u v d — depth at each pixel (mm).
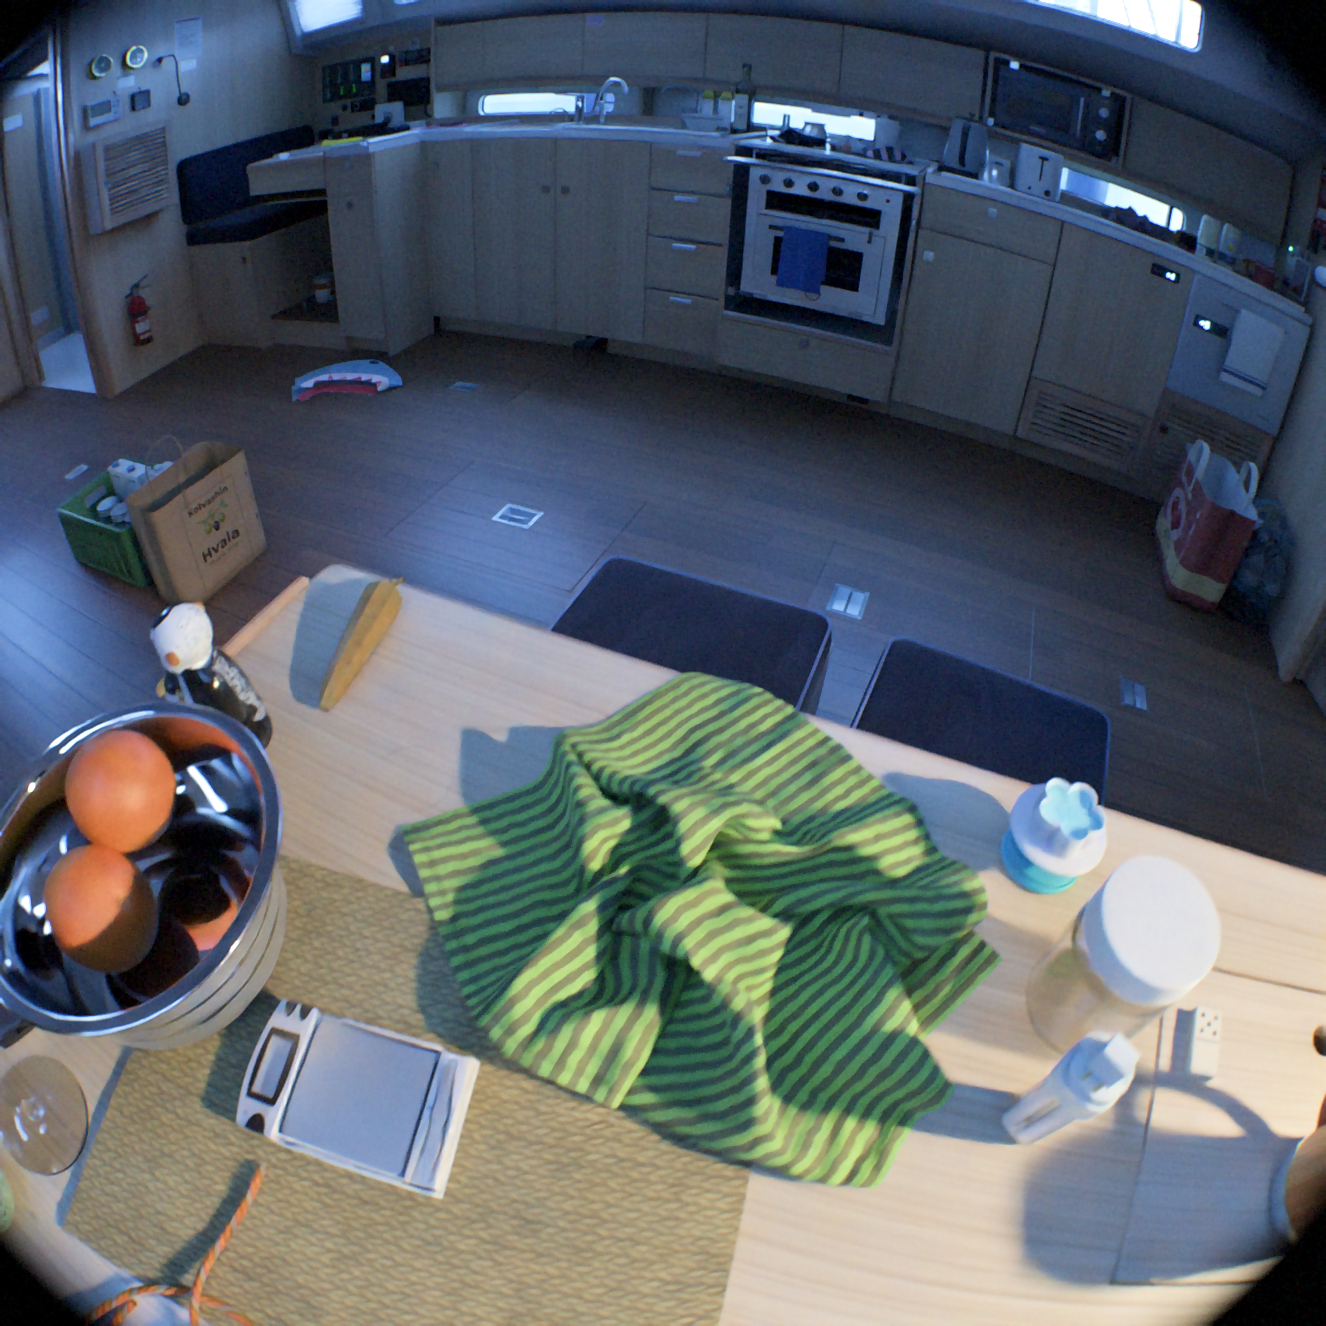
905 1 1811
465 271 2865
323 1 2500
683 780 483
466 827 466
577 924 389
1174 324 1916
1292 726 1562
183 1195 271
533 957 373
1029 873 437
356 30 2645
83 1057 318
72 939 316
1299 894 415
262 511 2072
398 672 564
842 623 1782
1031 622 1818
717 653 1035
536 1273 272
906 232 2399
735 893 439
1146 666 1714
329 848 449
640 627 1072
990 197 1955
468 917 416
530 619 1754
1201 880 435
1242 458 2096
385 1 2463
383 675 561
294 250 3002
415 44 2775
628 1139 328
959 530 2106
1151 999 291
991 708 980
